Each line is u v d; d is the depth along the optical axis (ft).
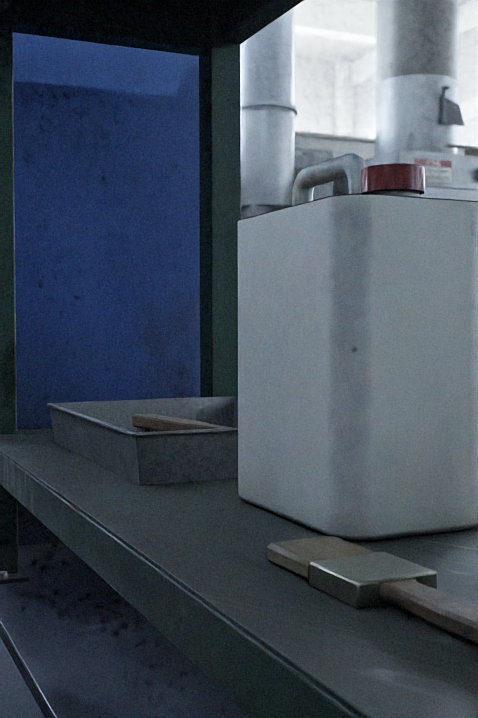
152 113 4.946
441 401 2.085
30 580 4.090
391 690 1.203
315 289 2.088
